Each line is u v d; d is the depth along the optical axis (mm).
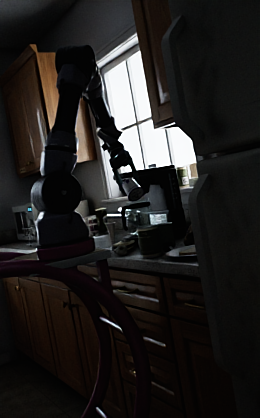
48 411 2523
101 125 1688
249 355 978
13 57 3583
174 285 1474
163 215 1999
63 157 1314
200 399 1468
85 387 2311
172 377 1582
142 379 1347
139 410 1345
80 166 3280
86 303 1642
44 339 2753
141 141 2707
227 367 979
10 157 3530
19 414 2549
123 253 1749
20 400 2731
